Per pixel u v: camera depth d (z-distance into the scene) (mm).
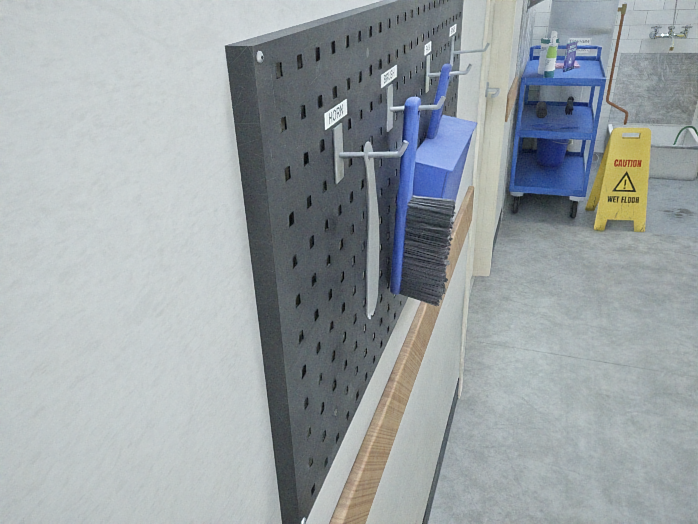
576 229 3661
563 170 4076
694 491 1892
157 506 370
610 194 3576
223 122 388
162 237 339
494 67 2672
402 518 1336
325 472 641
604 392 2316
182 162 349
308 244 508
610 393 2309
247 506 502
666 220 3732
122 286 311
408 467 1334
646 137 3472
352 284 653
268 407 519
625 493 1890
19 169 242
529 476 1959
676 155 4282
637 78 4671
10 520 261
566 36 4216
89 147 277
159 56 318
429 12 864
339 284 607
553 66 3491
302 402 542
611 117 4854
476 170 1875
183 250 361
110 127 289
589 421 2177
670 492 1891
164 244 342
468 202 1701
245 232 437
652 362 2473
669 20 4442
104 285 298
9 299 245
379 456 919
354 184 615
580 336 2652
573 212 3740
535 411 2231
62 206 266
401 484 1267
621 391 2318
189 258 369
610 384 2357
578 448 2062
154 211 329
